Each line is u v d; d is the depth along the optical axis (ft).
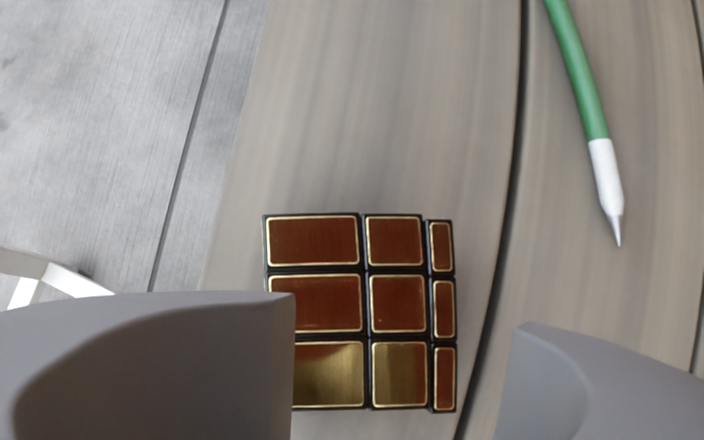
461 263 0.665
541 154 0.631
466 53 0.638
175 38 3.476
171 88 3.505
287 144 0.693
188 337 0.196
